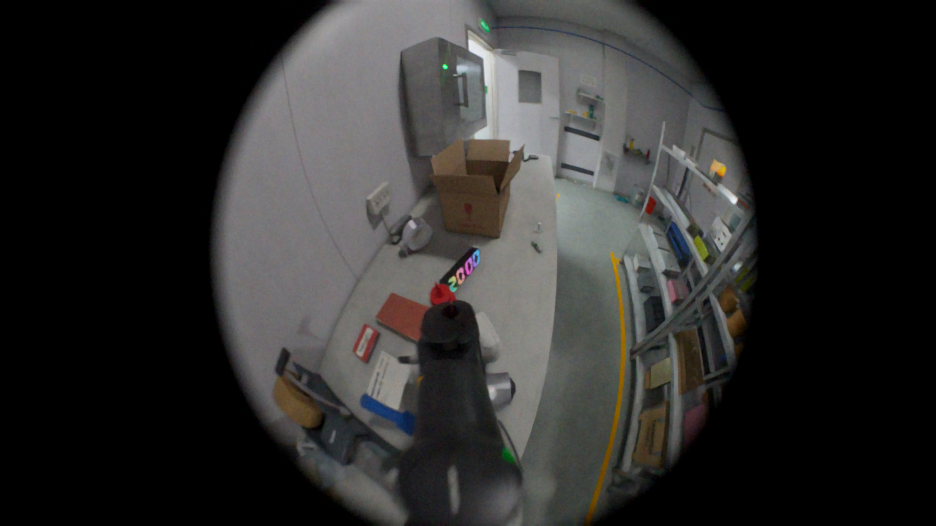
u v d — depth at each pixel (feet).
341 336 1.391
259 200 0.393
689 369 0.880
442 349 0.498
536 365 1.282
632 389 2.291
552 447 1.934
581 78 4.948
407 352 1.385
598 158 7.600
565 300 4.501
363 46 0.681
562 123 7.239
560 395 2.854
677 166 4.703
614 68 3.363
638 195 7.021
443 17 1.370
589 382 2.891
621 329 3.588
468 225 2.281
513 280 1.877
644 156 5.901
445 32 1.751
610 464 0.998
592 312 4.137
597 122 5.839
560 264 5.321
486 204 2.014
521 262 2.027
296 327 0.857
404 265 2.077
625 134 5.901
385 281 1.923
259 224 0.432
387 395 1.050
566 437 2.040
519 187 3.144
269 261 0.578
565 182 8.941
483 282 1.882
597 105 5.541
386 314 1.567
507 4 2.196
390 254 2.211
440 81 1.684
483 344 1.038
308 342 0.990
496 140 2.535
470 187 1.835
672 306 2.008
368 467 0.363
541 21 3.065
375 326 1.536
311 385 0.639
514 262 2.033
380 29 0.668
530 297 1.731
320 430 0.410
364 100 1.247
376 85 1.284
